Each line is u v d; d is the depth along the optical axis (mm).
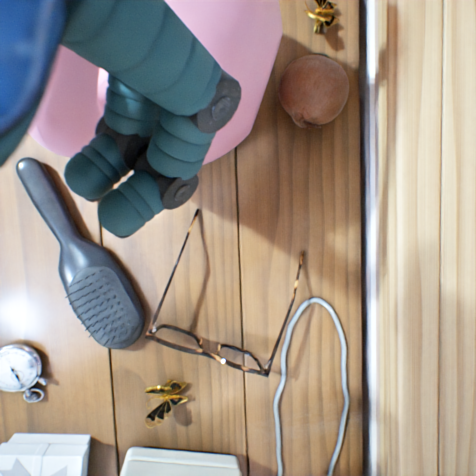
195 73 73
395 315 320
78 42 54
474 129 311
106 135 100
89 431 397
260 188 405
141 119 97
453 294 322
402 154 303
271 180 406
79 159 97
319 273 425
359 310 437
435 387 327
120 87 91
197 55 71
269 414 429
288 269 418
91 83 139
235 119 258
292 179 410
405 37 294
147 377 402
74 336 386
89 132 157
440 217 315
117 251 386
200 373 412
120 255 387
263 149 402
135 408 403
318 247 422
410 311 316
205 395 415
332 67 334
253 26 226
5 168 362
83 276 362
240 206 403
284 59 397
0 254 367
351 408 446
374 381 461
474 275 323
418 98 301
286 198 411
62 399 389
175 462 384
